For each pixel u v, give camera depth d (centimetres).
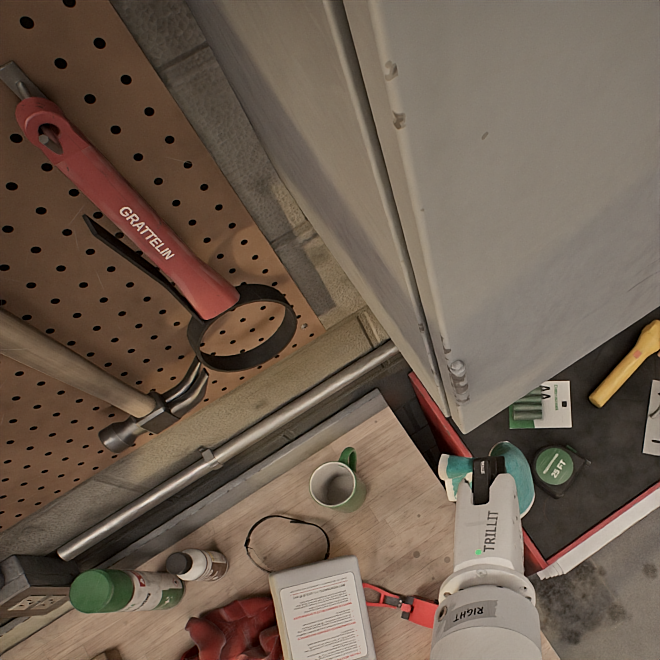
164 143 42.2
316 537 106.2
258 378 79.8
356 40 14.7
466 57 15.2
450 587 44.3
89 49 34.7
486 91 16.7
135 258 43.5
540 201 23.5
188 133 42.7
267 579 104.7
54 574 85.3
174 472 87.8
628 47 18.7
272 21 19.9
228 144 47.8
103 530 85.7
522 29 15.5
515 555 44.7
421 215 19.7
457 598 41.3
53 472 66.8
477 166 19.3
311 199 40.8
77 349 53.6
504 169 20.3
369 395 104.1
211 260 54.1
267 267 59.3
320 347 82.6
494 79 16.4
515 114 18.2
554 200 24.1
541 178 22.1
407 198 19.3
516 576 43.5
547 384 107.7
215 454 87.9
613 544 195.1
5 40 32.1
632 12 17.5
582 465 100.5
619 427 106.0
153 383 64.0
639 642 188.4
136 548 98.5
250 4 21.4
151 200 45.4
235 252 55.1
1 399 53.2
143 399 57.3
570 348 44.2
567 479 99.6
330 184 29.6
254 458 100.1
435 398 46.7
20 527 76.1
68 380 49.1
